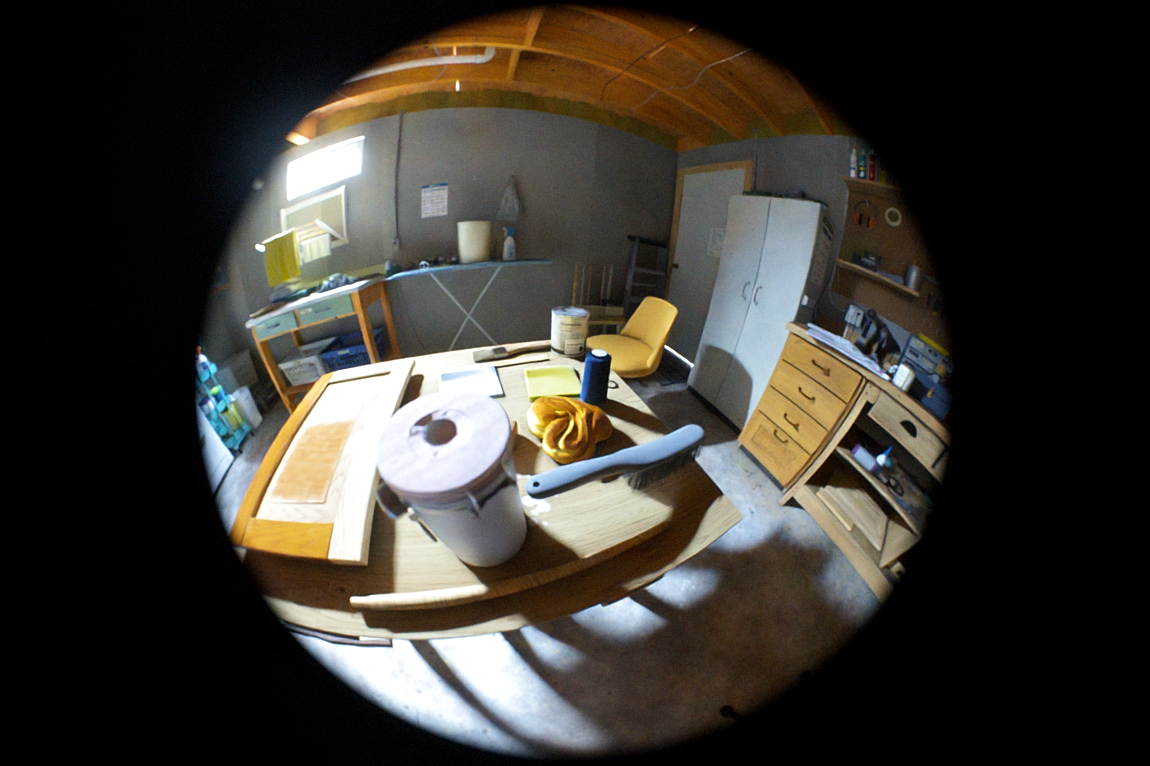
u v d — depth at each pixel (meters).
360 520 0.196
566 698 0.320
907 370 0.331
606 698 0.320
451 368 0.594
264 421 0.960
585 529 0.281
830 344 0.630
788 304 0.974
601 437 0.407
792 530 0.800
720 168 1.337
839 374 0.652
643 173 1.743
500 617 0.171
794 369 0.882
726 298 1.391
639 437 0.439
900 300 0.466
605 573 0.229
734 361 1.427
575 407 0.438
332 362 1.247
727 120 0.910
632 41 0.427
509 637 0.500
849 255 0.703
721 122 0.920
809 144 0.585
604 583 0.218
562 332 0.659
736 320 1.353
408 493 0.119
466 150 1.191
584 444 0.372
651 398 1.803
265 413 1.026
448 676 0.320
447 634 0.139
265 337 0.775
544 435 0.384
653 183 1.830
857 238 0.611
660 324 1.392
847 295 0.796
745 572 0.679
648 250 2.251
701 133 1.256
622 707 0.285
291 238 0.685
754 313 1.210
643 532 0.269
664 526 0.275
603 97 0.949
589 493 0.332
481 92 0.923
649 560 0.242
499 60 0.582
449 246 1.603
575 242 1.975
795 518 0.857
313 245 0.916
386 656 0.297
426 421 0.175
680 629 0.525
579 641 0.511
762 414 1.093
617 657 0.456
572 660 0.447
